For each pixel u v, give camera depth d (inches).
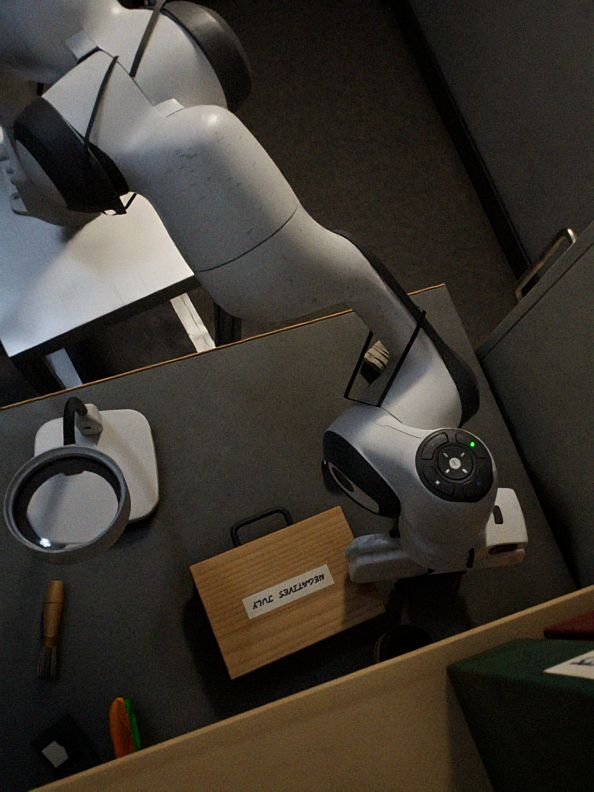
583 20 61.52
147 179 23.34
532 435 40.65
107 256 45.38
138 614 36.21
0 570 36.33
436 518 26.59
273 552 35.83
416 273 82.68
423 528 27.78
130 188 25.03
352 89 89.41
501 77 75.34
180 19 24.60
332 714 18.68
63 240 45.48
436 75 87.19
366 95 89.30
